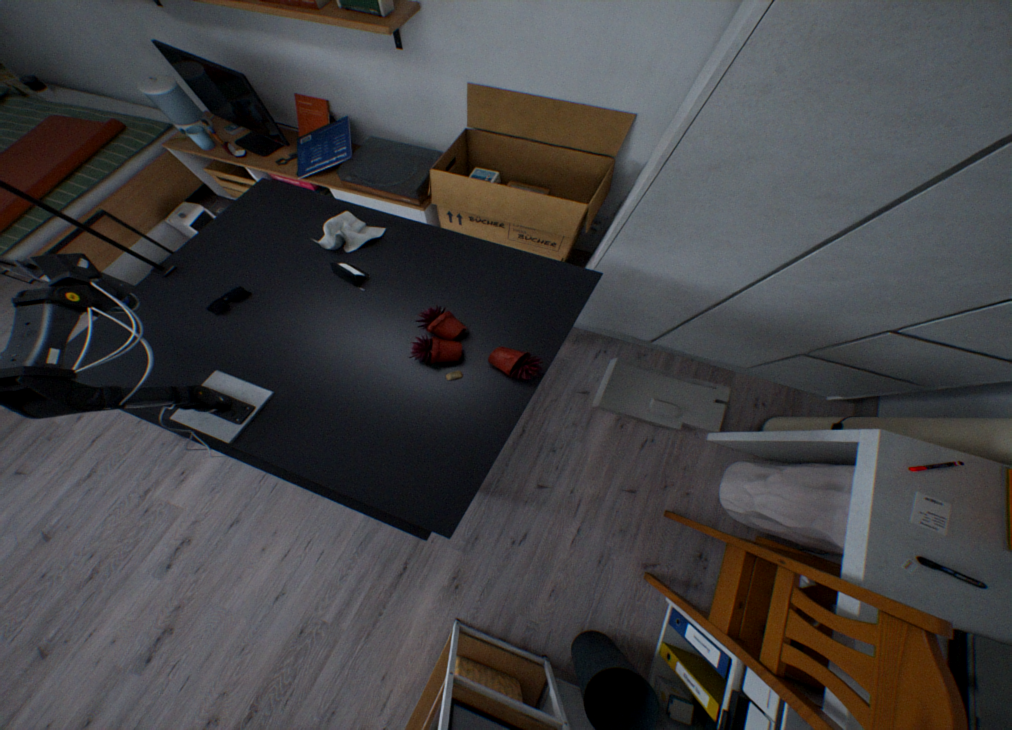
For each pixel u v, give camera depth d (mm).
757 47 533
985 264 751
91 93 2044
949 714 526
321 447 917
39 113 1827
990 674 691
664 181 809
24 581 1428
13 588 1419
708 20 886
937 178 640
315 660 1312
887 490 863
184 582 1418
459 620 1349
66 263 630
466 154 1523
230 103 1478
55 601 1399
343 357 1018
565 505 1509
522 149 1413
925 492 860
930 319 981
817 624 925
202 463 1602
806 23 491
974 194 629
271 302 1096
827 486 1098
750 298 1120
